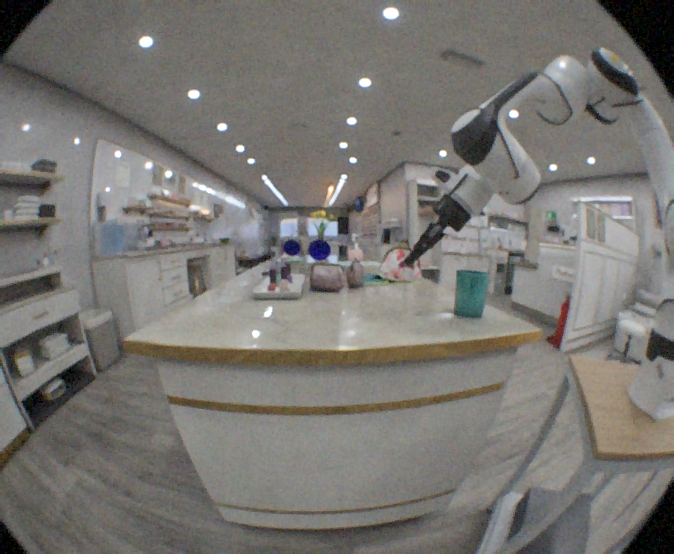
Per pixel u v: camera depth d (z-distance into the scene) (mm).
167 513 523
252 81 1665
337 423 430
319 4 777
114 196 1837
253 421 423
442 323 447
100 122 1323
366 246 7596
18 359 582
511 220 4381
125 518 411
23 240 778
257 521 517
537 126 1691
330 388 412
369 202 6827
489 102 246
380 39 1108
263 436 432
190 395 408
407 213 4299
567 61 135
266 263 1606
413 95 1867
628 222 1582
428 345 360
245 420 422
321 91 1937
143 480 637
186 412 416
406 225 4344
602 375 272
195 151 3241
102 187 1624
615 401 185
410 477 484
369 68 1509
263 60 1368
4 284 531
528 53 719
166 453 836
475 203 390
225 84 1637
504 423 991
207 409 414
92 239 1600
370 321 471
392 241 4824
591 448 148
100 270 1643
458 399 434
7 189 505
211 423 423
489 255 4155
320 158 4198
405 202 4271
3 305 515
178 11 588
